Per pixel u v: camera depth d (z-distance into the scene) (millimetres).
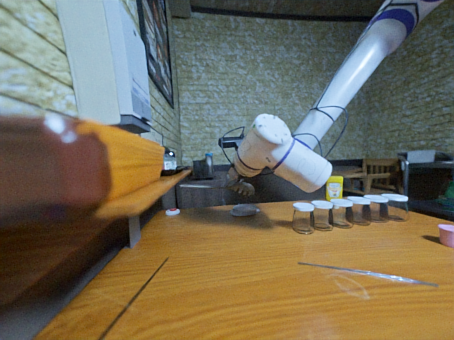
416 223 584
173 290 314
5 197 127
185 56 1804
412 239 479
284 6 1809
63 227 222
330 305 274
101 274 371
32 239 219
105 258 457
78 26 374
